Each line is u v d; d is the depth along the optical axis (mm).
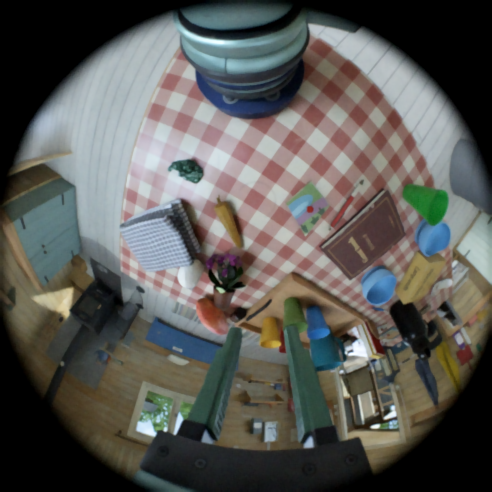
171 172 290
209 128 238
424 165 206
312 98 189
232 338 121
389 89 439
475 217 708
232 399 2089
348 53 362
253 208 332
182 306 1867
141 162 273
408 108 470
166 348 1869
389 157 225
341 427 1466
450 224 888
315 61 139
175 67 153
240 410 1982
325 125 217
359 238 328
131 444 800
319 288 464
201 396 63
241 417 1884
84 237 1335
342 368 617
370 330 528
